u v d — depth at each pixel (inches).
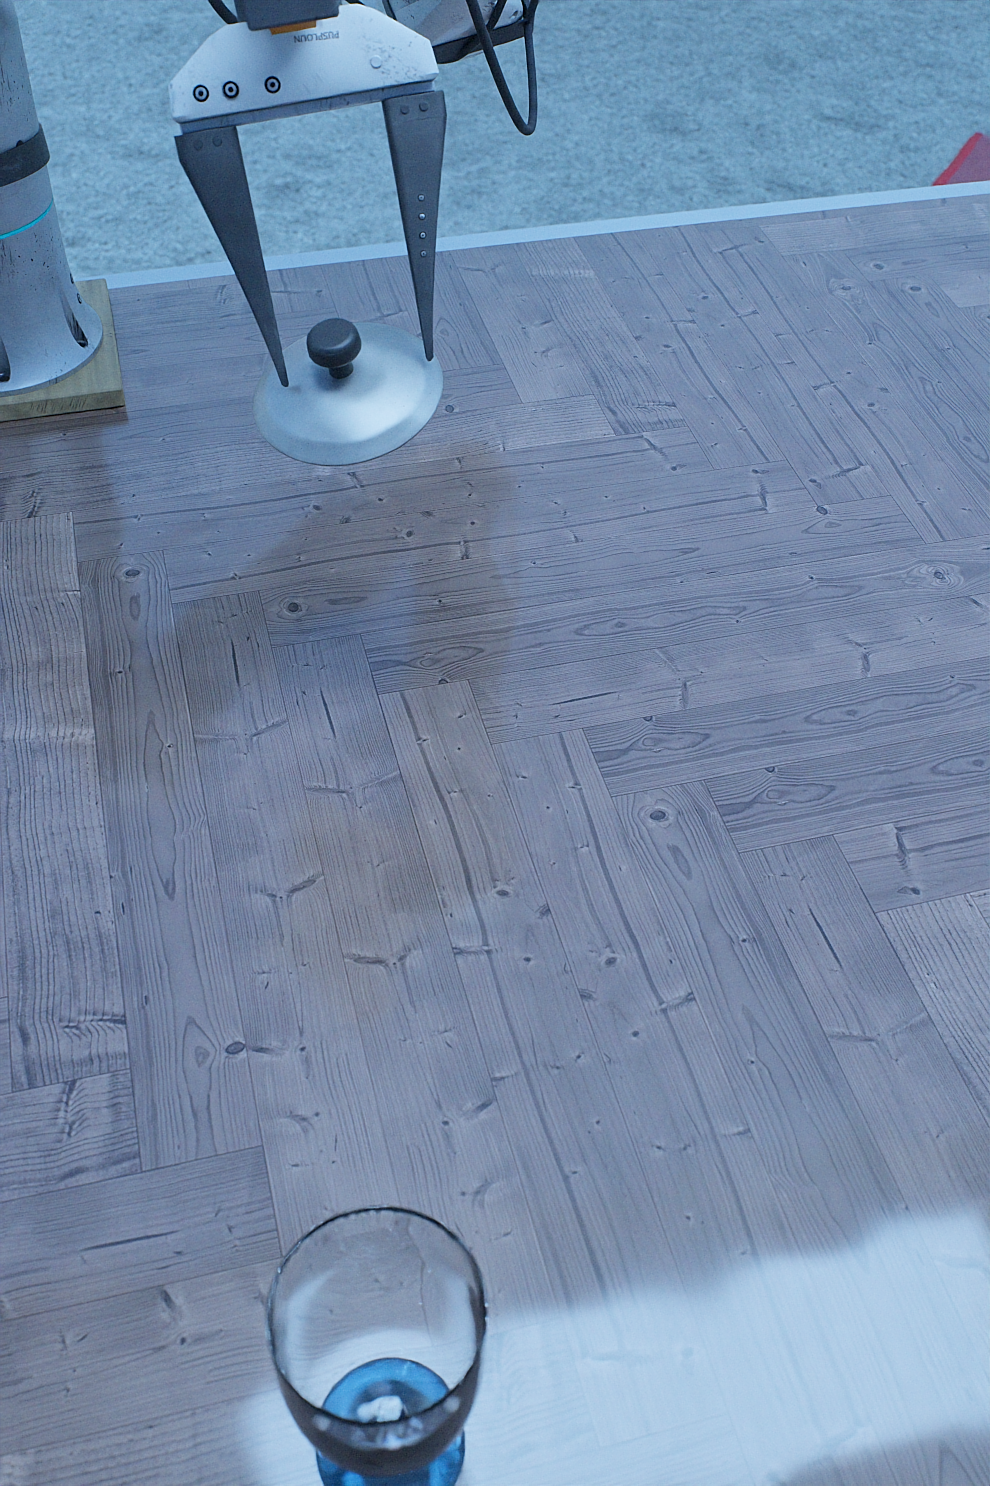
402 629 39.08
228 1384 25.57
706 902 33.05
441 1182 28.28
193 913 32.55
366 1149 28.72
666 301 50.96
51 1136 28.76
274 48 28.61
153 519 42.08
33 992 31.04
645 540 41.87
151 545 41.28
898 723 37.06
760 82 136.57
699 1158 28.73
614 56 139.99
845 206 56.40
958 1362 26.07
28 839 33.90
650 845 34.16
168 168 122.05
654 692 37.64
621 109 131.74
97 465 43.80
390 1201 27.99
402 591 40.14
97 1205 27.80
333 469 43.88
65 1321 26.26
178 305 50.15
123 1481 24.42
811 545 41.88
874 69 139.36
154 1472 24.54
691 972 31.75
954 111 133.22
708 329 49.75
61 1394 25.38
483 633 39.04
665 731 36.70
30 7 146.02
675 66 138.67
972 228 55.18
